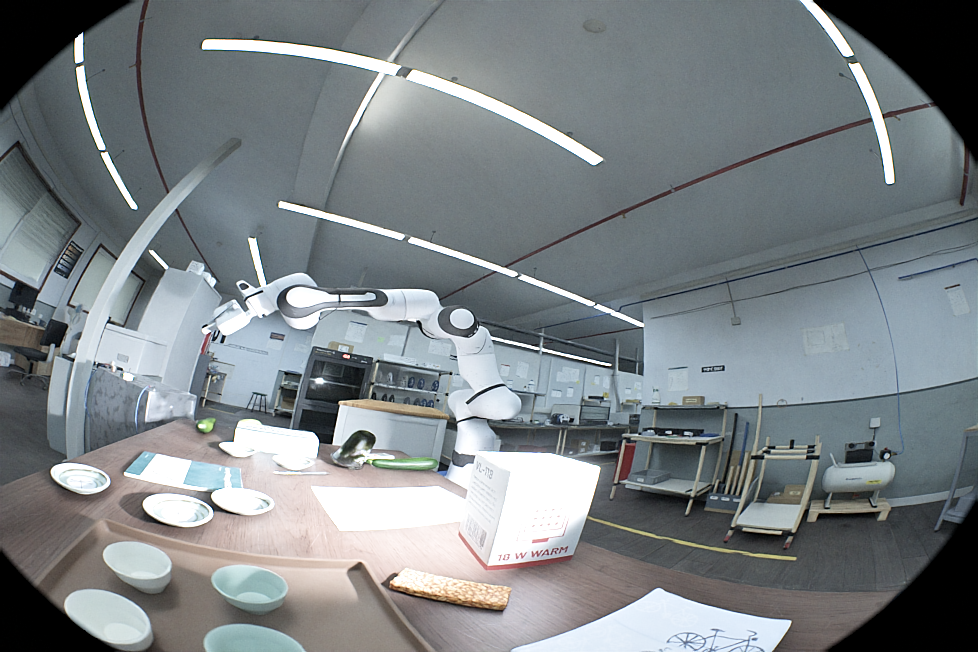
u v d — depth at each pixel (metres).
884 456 0.545
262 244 3.187
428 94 1.138
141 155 1.203
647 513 1.651
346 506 0.421
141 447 0.347
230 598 0.077
